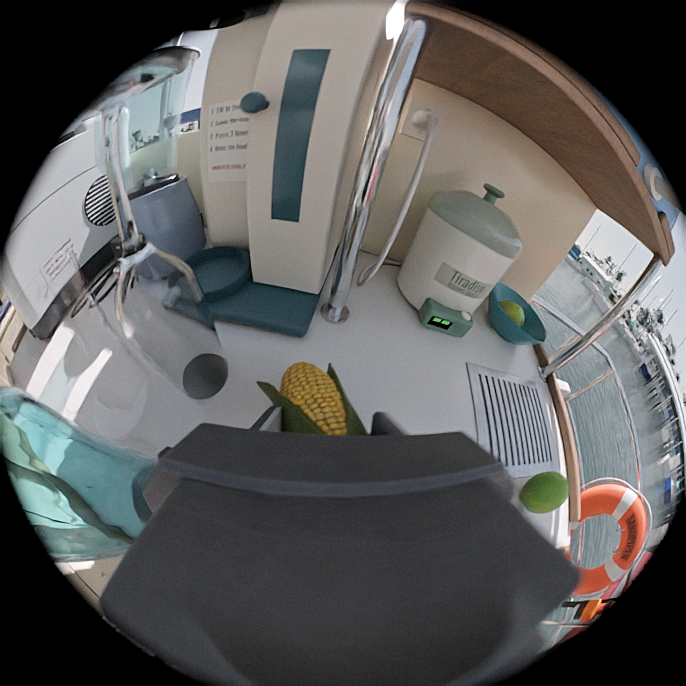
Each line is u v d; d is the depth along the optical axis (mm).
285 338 206
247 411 158
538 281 302
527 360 285
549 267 271
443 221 180
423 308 248
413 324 260
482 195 218
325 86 62
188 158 186
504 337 282
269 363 187
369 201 130
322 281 218
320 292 233
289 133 92
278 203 140
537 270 286
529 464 175
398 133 174
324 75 54
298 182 125
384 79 54
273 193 133
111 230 175
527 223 226
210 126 102
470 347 262
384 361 217
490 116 116
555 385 248
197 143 168
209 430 51
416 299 257
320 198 136
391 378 207
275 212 147
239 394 164
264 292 209
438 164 200
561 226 201
